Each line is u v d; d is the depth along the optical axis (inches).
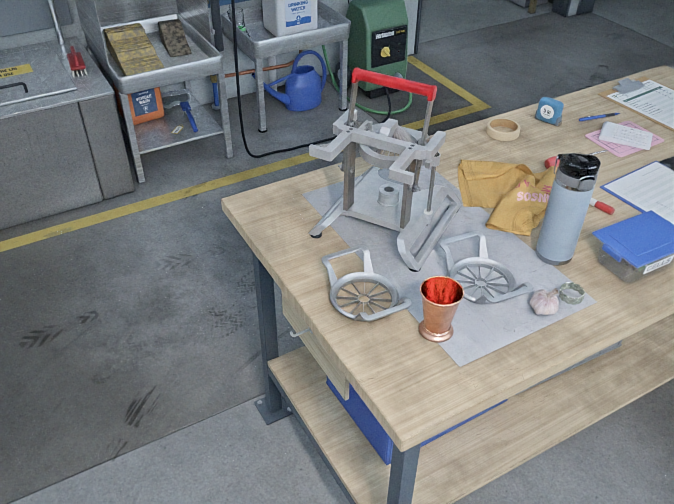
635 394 74.02
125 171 117.02
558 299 54.61
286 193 65.79
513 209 63.00
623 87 82.87
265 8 132.11
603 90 83.16
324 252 58.98
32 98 104.98
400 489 53.16
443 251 59.15
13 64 113.56
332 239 60.37
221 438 81.18
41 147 107.11
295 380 75.16
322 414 71.68
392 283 54.84
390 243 59.94
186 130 125.35
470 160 69.85
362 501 64.06
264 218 62.68
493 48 169.49
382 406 46.41
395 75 146.45
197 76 115.64
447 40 173.11
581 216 54.25
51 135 106.81
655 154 71.81
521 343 50.97
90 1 107.89
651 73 86.94
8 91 106.05
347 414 71.70
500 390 47.56
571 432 70.19
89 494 75.44
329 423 70.81
